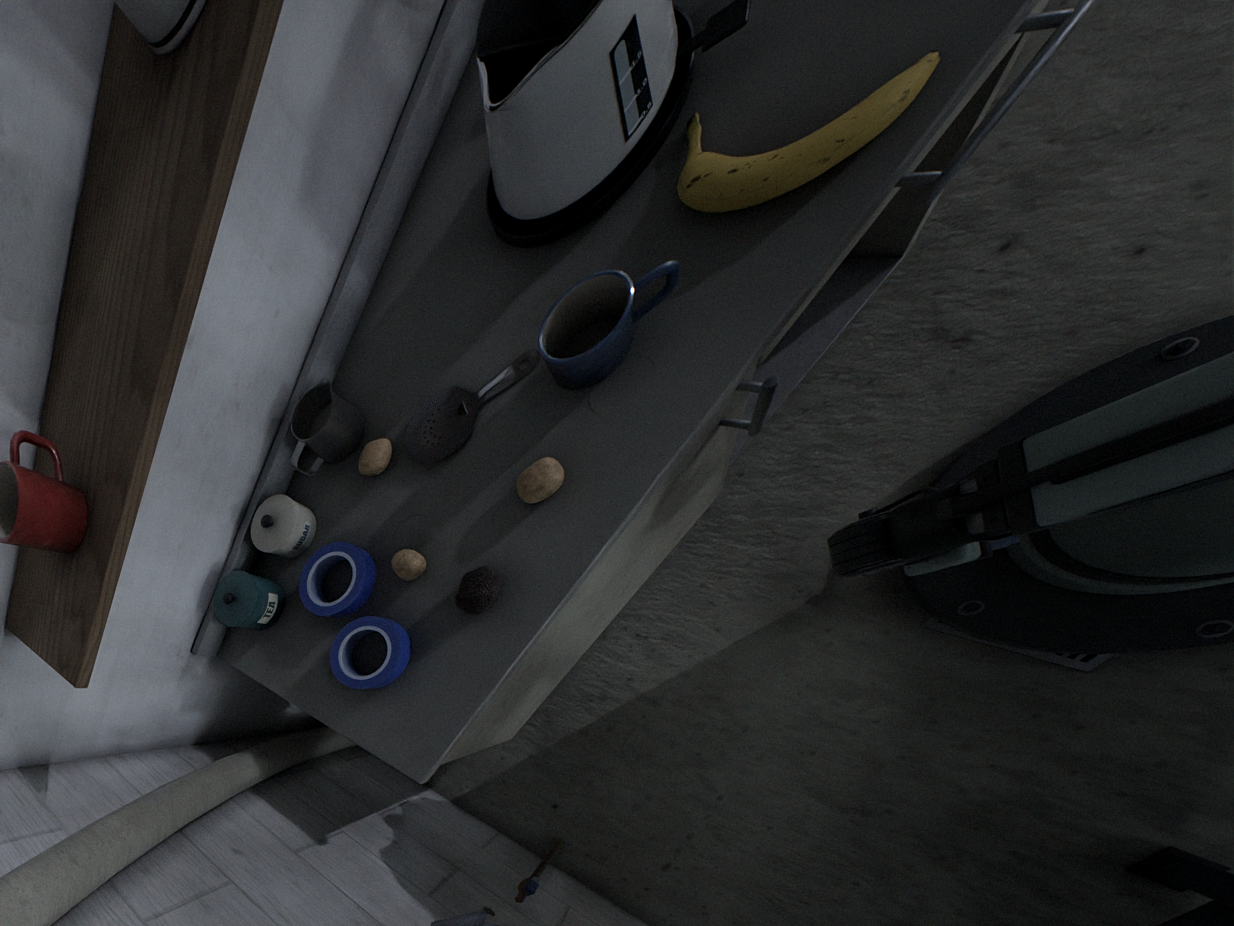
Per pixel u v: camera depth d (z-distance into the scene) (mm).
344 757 1609
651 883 1284
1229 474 419
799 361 932
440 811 1490
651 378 580
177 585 925
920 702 966
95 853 686
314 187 646
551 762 1392
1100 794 857
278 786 1267
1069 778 874
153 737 1175
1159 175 752
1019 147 821
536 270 635
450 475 735
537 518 672
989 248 851
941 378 900
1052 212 810
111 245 486
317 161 629
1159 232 758
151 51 422
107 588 580
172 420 720
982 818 939
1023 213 827
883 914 1035
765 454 1051
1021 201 826
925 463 923
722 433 729
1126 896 854
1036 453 491
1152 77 745
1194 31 722
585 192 571
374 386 789
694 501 914
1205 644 758
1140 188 763
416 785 1611
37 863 632
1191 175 737
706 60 518
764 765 1118
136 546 815
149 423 491
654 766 1245
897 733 990
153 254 453
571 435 635
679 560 1161
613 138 527
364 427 809
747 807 1146
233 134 390
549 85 479
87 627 608
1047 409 814
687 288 550
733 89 509
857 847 1046
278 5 360
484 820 1533
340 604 839
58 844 691
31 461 635
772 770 1111
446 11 607
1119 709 834
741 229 519
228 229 613
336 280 747
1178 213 747
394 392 770
